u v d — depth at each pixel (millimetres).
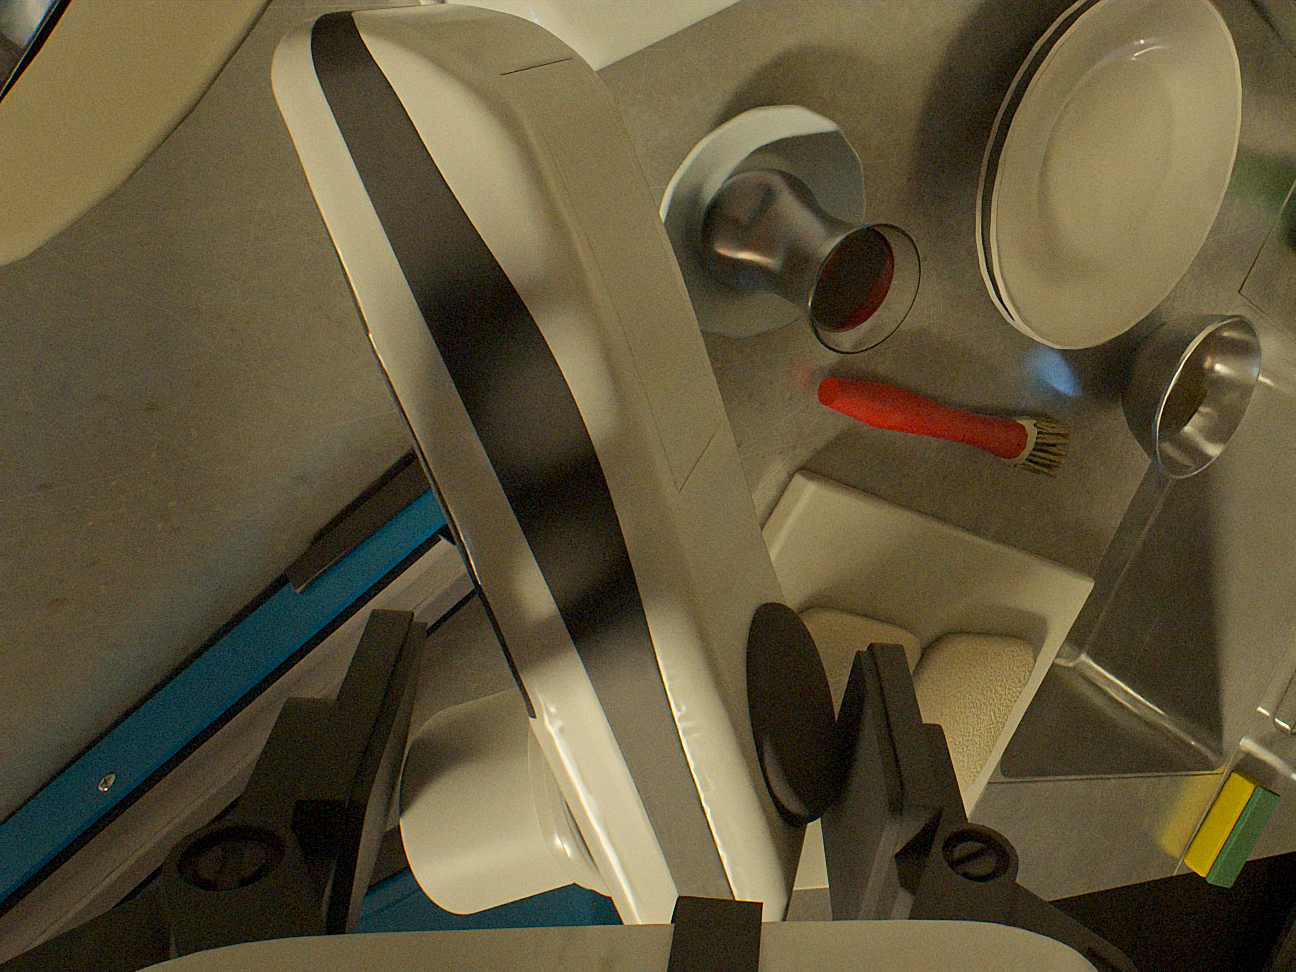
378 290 147
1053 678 1197
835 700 636
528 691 162
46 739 381
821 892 734
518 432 153
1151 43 654
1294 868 4711
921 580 675
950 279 631
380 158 143
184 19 187
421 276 147
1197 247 751
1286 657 1213
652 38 400
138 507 378
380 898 323
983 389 685
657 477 159
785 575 590
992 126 616
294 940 110
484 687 498
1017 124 584
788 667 183
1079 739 1043
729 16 478
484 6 373
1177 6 652
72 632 376
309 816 139
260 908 127
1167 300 804
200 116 355
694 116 481
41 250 337
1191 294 825
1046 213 649
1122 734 1128
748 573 187
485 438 152
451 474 153
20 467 351
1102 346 763
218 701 386
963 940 132
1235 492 1279
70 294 346
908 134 573
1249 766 1240
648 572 159
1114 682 1266
